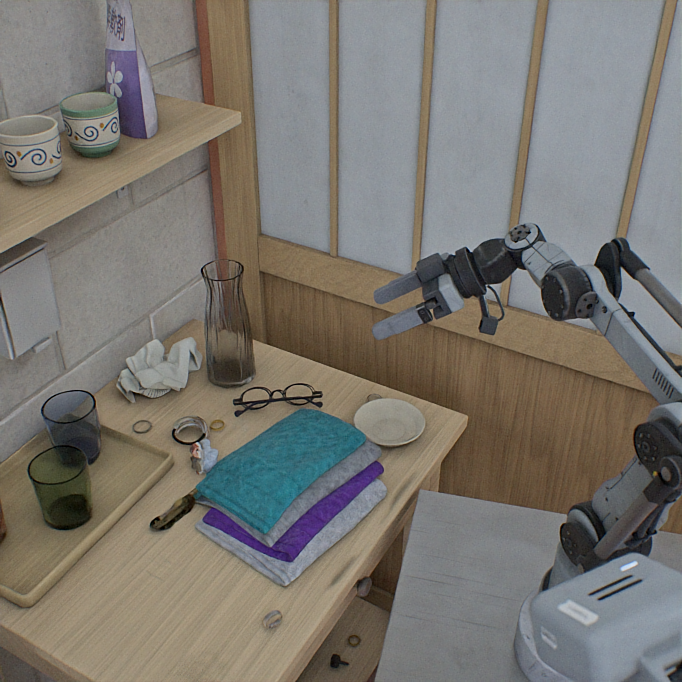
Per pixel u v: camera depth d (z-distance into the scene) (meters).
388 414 1.356
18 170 1.031
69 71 1.183
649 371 0.783
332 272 1.451
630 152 1.105
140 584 1.094
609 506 0.833
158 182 1.414
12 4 1.072
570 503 1.449
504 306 1.312
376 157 1.306
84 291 1.337
